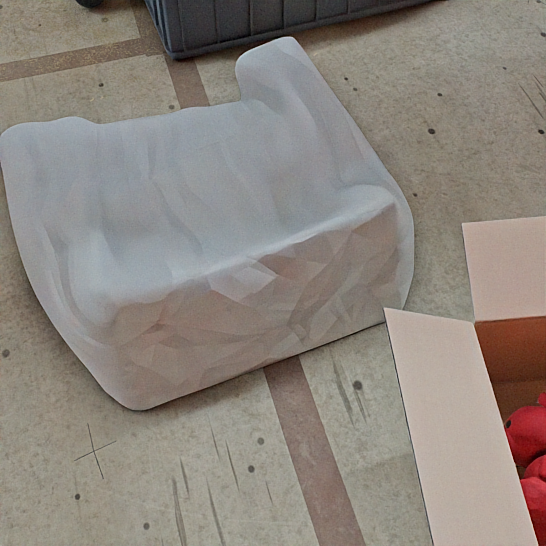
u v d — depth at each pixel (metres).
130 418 0.892
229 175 1.003
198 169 1.028
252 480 0.844
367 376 0.920
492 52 1.288
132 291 0.784
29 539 0.809
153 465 0.857
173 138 1.158
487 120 1.188
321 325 0.929
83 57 1.295
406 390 0.693
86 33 1.336
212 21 1.243
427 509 0.626
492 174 1.118
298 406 0.897
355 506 0.825
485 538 0.631
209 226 0.967
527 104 1.209
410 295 0.991
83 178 1.039
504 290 0.794
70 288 0.844
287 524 0.815
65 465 0.858
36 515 0.824
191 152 1.134
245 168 1.008
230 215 0.971
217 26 1.247
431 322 0.759
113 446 0.871
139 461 0.860
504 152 1.145
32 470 0.855
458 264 1.020
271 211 0.990
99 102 1.226
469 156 1.141
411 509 0.822
